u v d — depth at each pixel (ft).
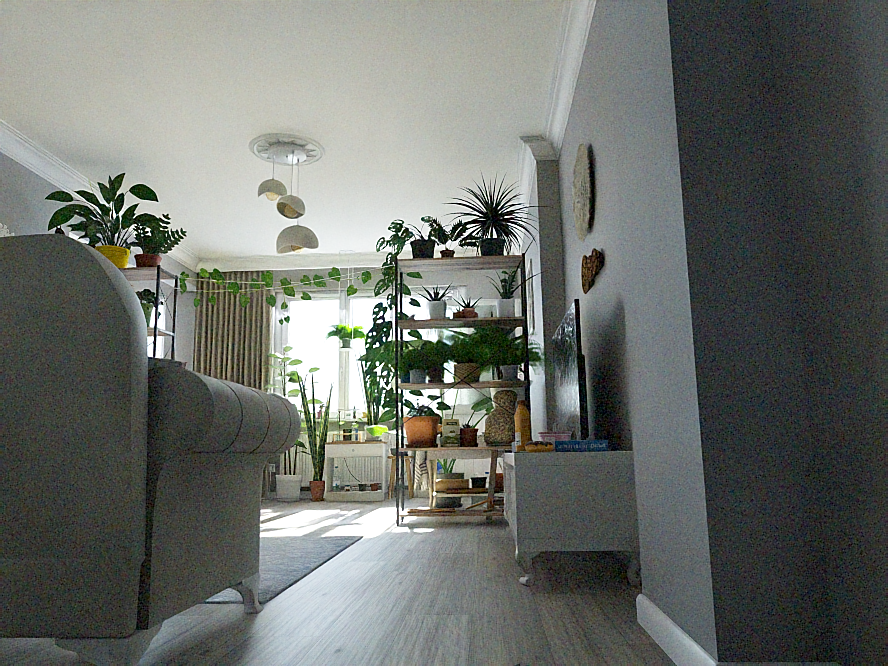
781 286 4.592
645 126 5.716
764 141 4.761
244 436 5.702
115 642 4.499
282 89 14.274
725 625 4.273
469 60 13.337
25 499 4.623
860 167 3.781
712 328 4.575
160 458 4.927
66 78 13.727
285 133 16.200
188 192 19.712
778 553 4.322
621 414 9.800
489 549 11.218
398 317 17.232
